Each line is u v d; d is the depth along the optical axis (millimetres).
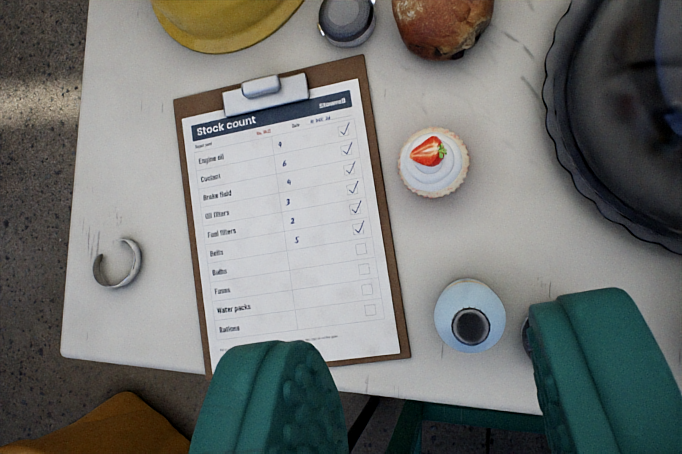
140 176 612
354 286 541
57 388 1477
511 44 526
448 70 539
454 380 519
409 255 536
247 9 547
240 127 581
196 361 582
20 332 1516
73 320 621
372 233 540
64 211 1507
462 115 533
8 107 1574
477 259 521
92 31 639
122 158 619
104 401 1441
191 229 589
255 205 571
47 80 1548
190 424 1380
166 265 597
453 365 520
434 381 523
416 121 543
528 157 516
